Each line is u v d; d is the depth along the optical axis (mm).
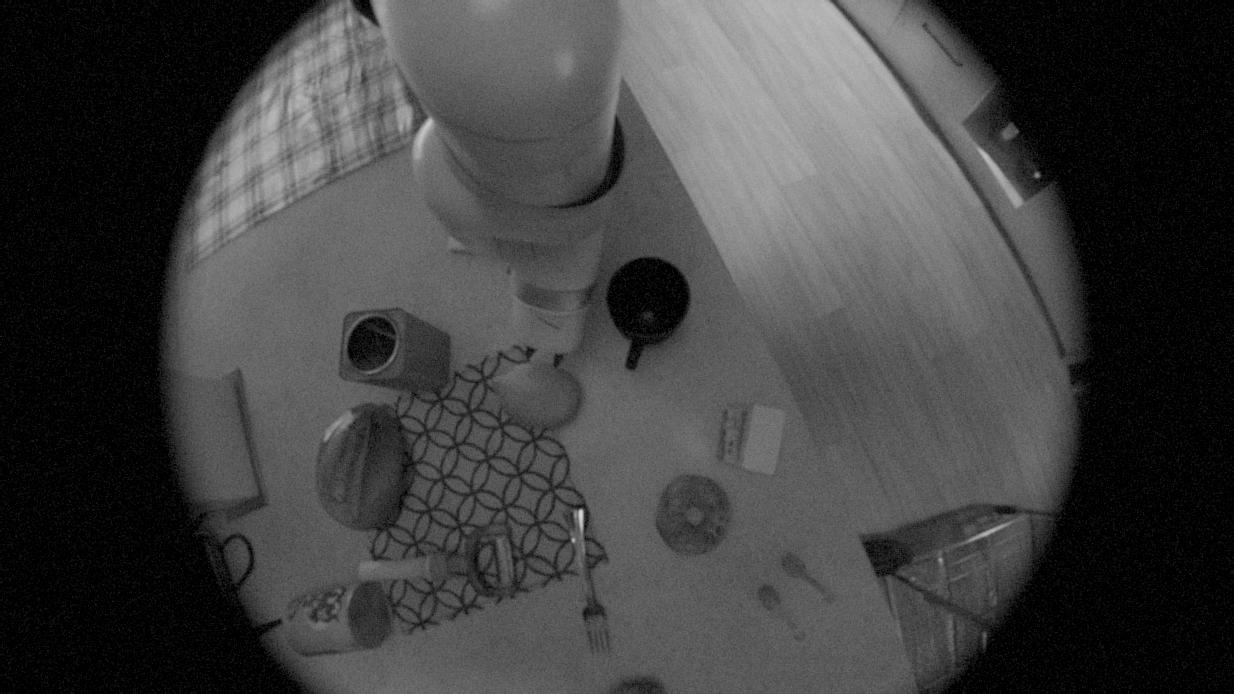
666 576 454
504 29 100
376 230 549
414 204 554
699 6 1704
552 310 356
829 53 1633
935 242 1453
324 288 537
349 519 417
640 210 538
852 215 1484
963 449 1310
